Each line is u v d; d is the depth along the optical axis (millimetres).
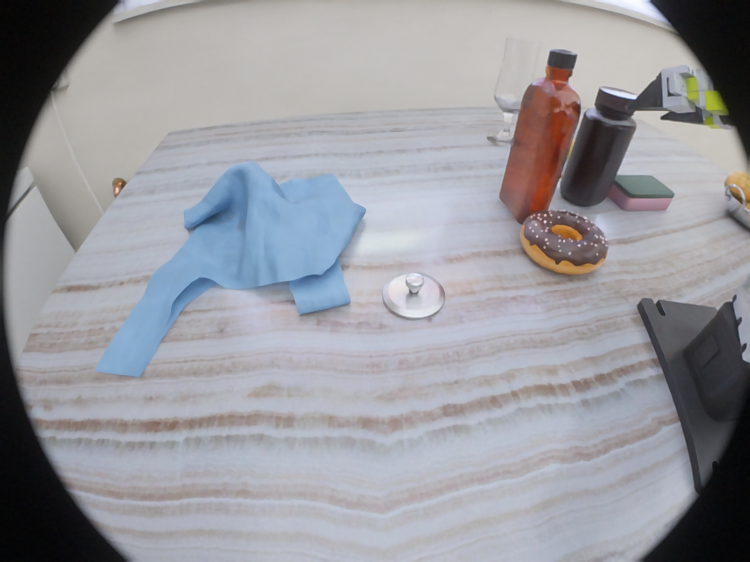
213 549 191
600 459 233
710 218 485
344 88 854
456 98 920
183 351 304
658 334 305
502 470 231
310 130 716
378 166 584
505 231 444
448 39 808
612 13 794
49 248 788
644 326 325
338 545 197
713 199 535
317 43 768
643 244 428
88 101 731
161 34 679
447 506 215
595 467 229
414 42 802
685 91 277
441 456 240
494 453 240
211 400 269
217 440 245
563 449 240
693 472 214
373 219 464
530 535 199
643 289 365
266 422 257
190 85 774
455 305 348
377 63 824
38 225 746
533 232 384
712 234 451
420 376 288
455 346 311
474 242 426
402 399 273
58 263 822
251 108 844
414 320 333
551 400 270
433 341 315
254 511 210
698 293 359
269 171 572
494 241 428
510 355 303
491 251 413
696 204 516
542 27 812
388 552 195
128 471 222
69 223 944
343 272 384
